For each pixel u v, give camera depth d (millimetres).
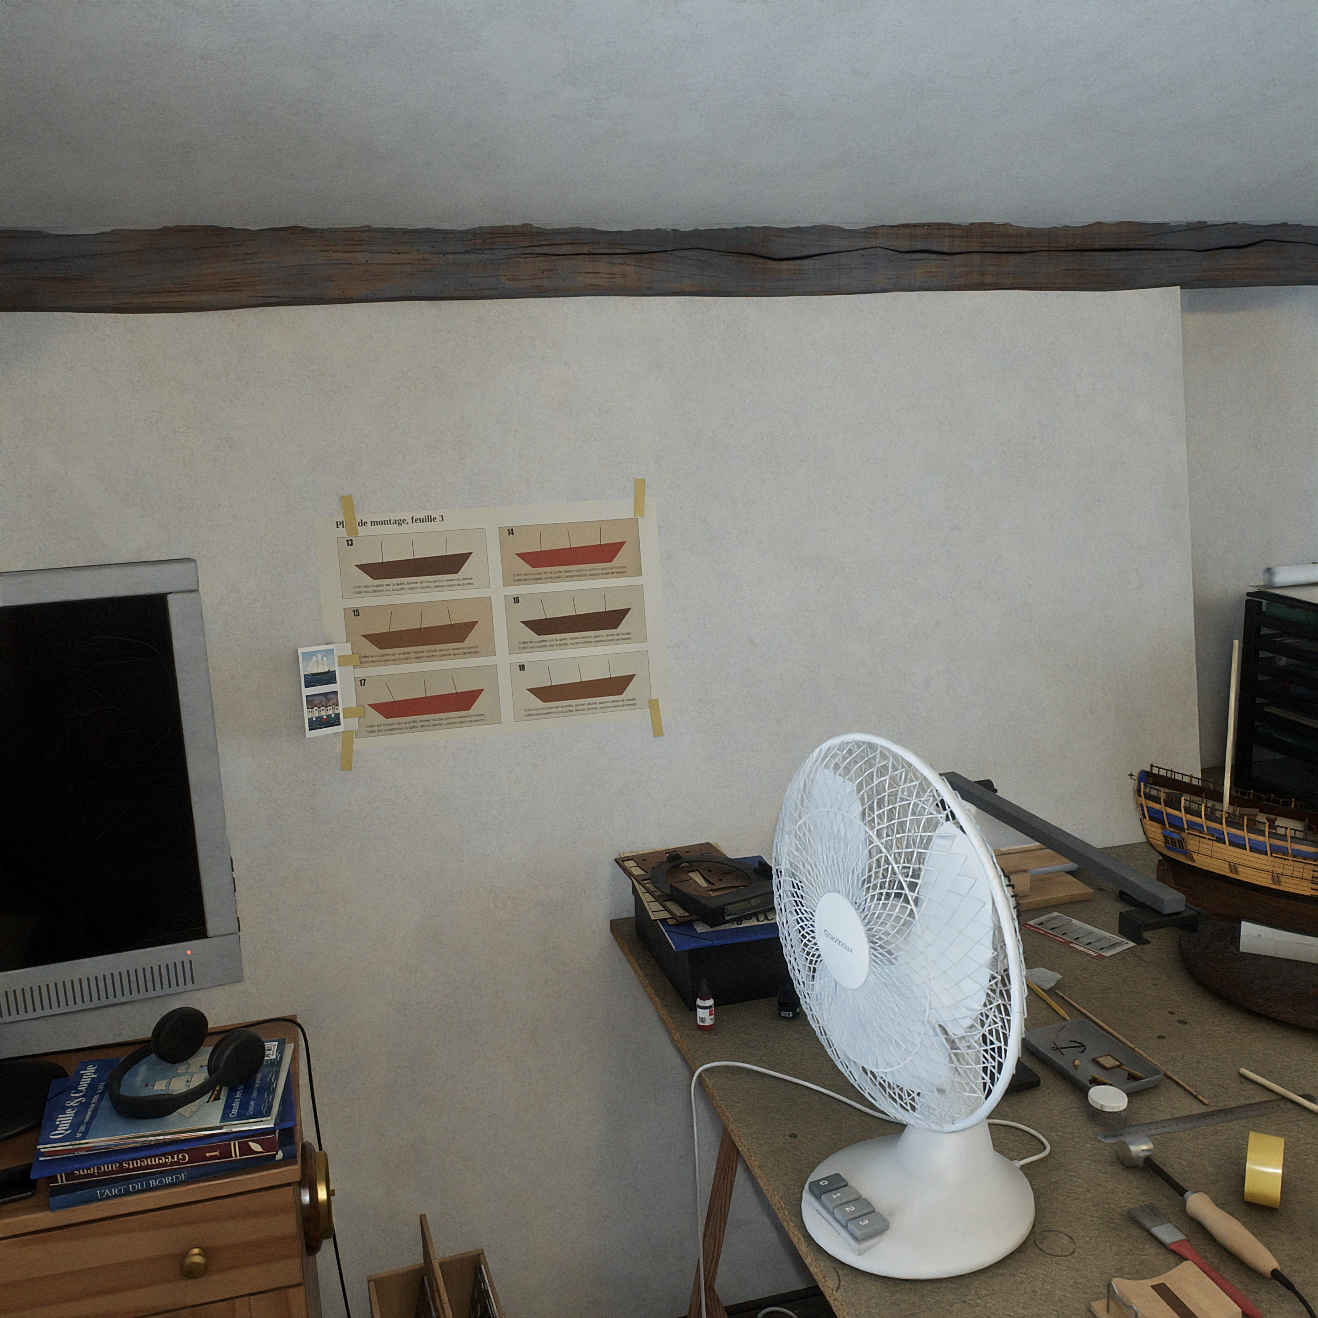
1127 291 2596
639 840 2393
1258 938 2056
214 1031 2082
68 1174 1656
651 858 2293
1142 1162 1576
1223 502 2981
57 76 1613
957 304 2501
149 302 2101
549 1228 2389
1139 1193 1542
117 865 1836
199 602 1803
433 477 2260
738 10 1630
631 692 2373
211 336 2153
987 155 2157
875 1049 1380
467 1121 2338
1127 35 1801
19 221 2012
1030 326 2544
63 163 1840
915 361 2484
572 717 2347
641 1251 2438
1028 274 2509
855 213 2350
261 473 2185
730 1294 2490
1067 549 2592
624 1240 2428
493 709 2309
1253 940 2060
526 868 2341
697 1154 1871
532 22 1607
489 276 2232
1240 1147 1624
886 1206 1463
